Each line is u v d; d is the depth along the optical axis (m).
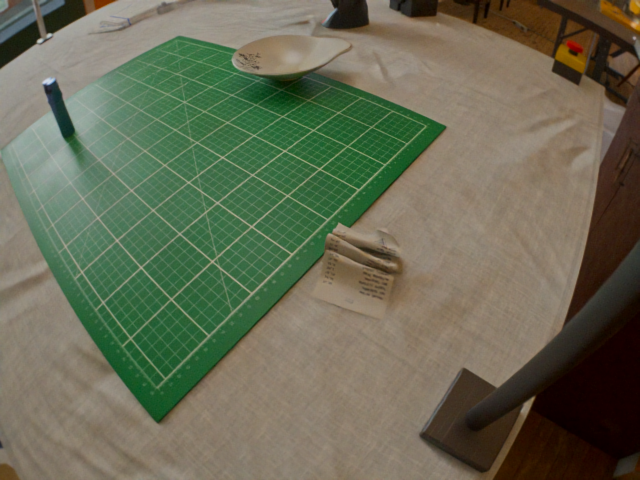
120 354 0.266
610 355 0.637
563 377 0.788
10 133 0.502
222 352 0.274
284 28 0.682
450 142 0.442
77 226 0.350
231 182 0.388
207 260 0.326
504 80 0.570
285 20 0.716
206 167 0.404
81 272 0.314
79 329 0.279
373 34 0.663
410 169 0.408
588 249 1.003
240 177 0.393
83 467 0.203
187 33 0.698
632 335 0.566
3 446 0.193
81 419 0.229
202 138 0.438
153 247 0.334
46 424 0.219
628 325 0.564
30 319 0.279
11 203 0.381
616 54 2.152
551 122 0.495
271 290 0.309
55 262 0.320
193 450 0.227
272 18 0.728
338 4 0.635
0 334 0.264
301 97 0.494
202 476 0.215
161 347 0.273
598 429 0.791
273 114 0.467
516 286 0.315
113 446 0.220
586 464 0.813
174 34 0.703
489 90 0.539
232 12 0.776
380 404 0.254
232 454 0.227
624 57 3.407
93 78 0.596
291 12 0.754
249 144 0.428
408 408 0.251
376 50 0.610
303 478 0.219
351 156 0.415
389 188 0.388
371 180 0.391
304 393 0.259
